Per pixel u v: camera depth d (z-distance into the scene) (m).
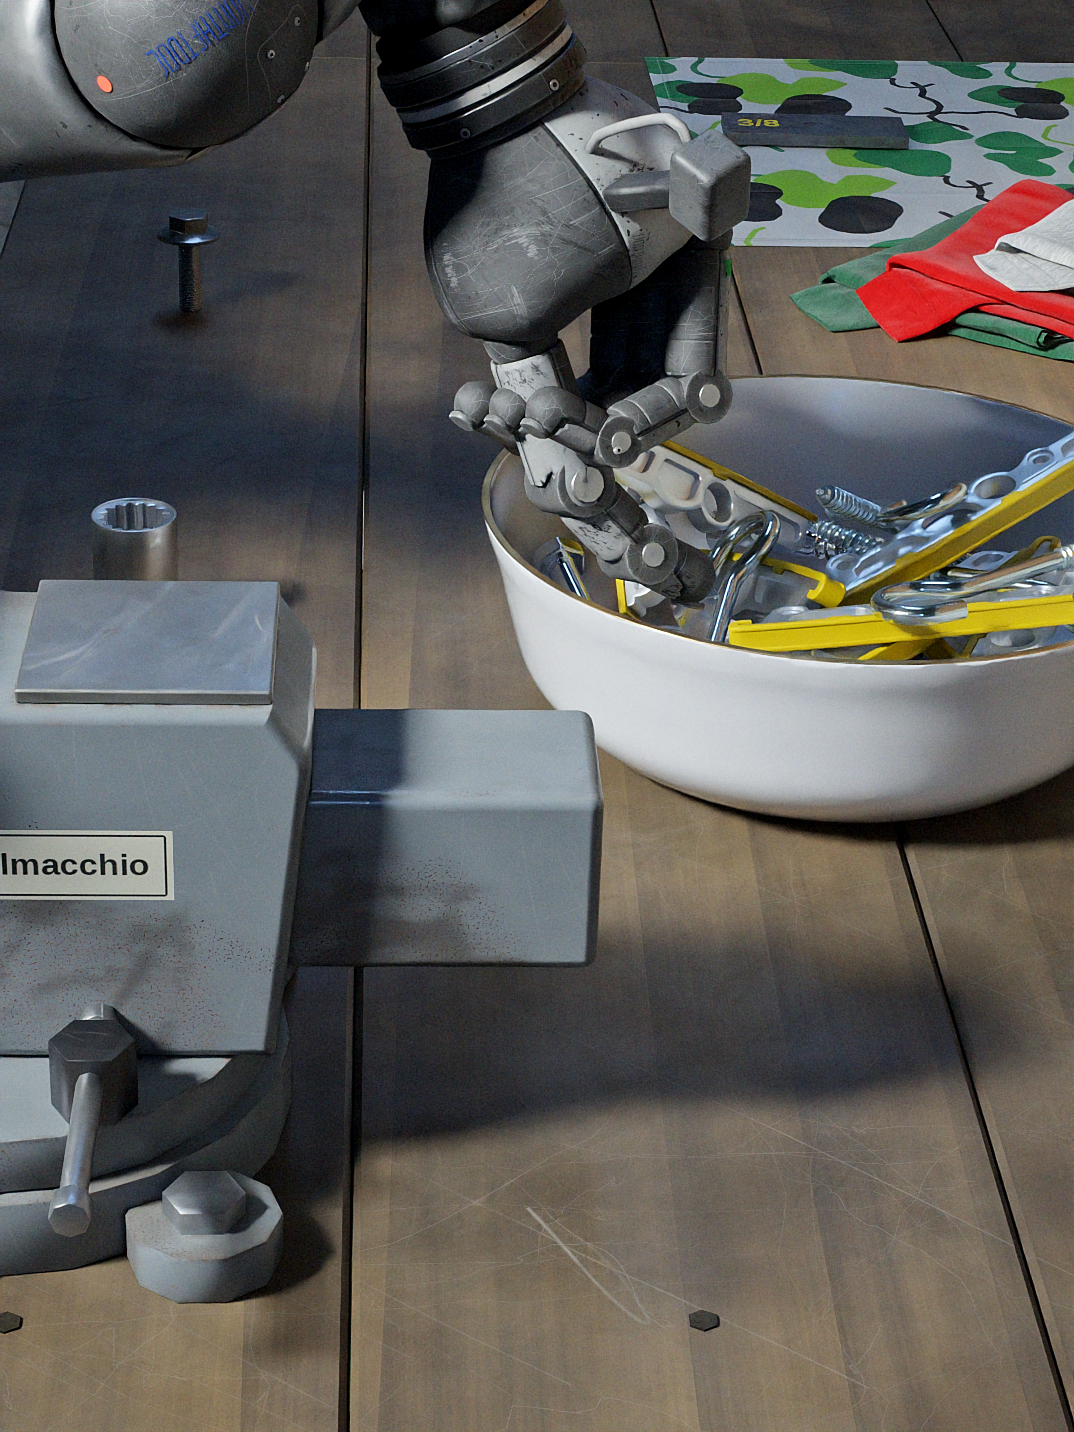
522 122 0.922
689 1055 0.885
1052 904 0.966
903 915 0.958
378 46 0.942
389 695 1.080
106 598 0.807
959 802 0.981
